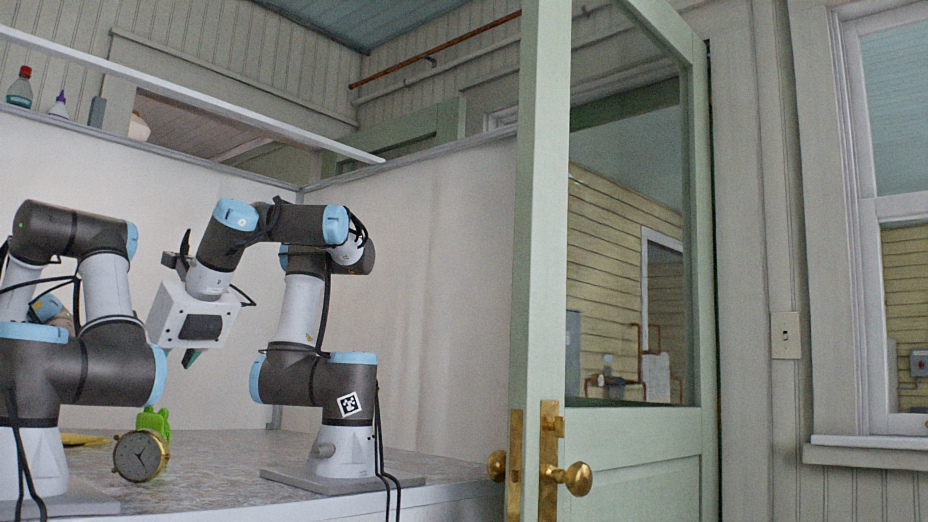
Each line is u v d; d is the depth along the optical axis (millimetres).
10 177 1523
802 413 1486
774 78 1678
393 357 1684
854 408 1392
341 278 1910
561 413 1072
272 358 1130
